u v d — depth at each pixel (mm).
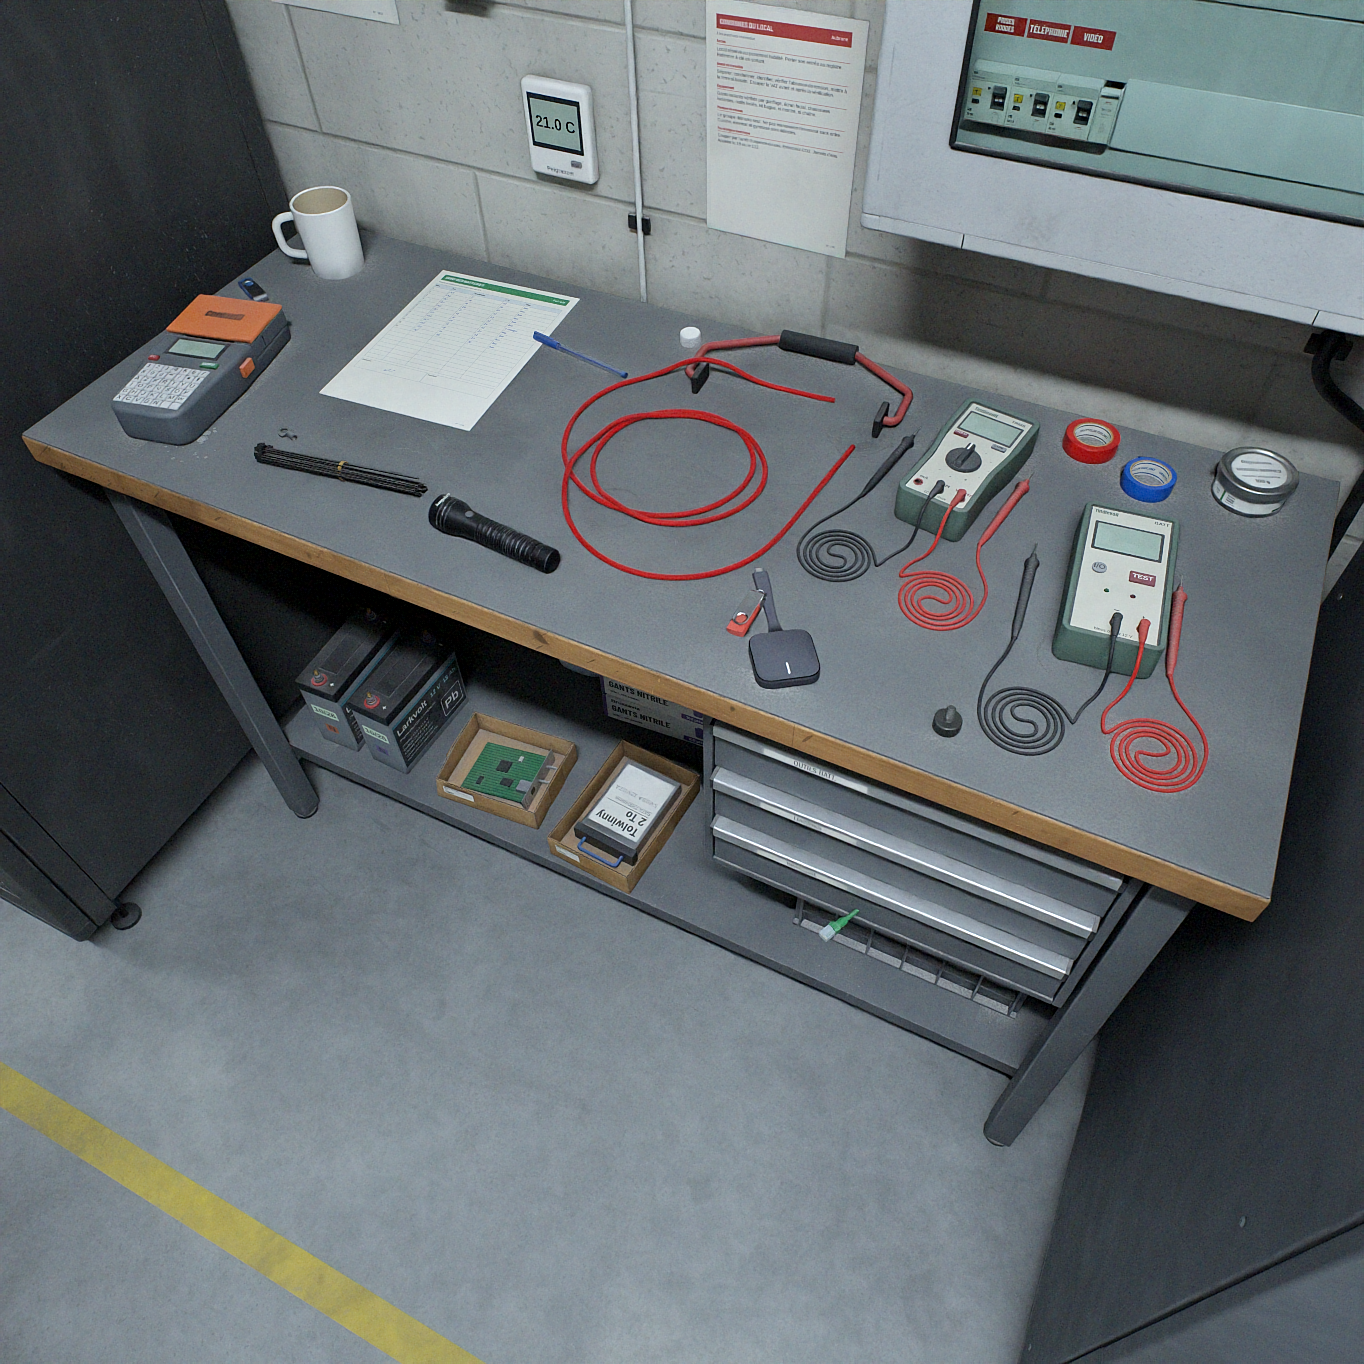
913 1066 1637
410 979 1745
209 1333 1435
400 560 1105
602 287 1431
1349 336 1054
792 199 1214
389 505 1159
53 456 1253
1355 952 751
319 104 1426
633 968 1748
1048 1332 1226
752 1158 1559
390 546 1119
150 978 1756
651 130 1235
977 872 1079
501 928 1798
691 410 1242
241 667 1637
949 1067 1635
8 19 1129
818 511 1138
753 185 1224
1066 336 1186
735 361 1312
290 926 1809
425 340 1353
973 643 1016
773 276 1300
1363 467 1140
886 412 1214
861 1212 1510
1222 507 1127
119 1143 1592
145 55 1280
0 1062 1673
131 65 1268
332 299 1421
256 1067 1659
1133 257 903
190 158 1383
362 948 1781
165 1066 1664
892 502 1144
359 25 1311
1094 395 1221
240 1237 1508
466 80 1298
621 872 1653
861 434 1217
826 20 1061
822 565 1086
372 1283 1468
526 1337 1423
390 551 1114
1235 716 955
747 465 1188
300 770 1866
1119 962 1073
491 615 1064
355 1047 1676
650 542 1114
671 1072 1640
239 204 1477
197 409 1223
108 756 1602
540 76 1244
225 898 1846
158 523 1397
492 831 1709
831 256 1246
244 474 1198
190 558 1616
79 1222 1525
